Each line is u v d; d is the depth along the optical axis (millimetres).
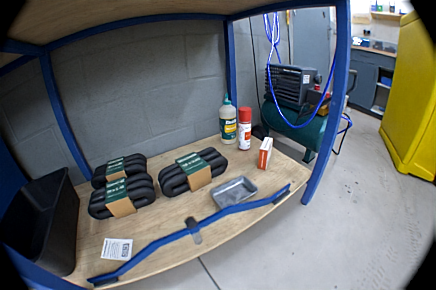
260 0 415
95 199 418
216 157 591
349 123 654
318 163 513
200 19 612
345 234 444
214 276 412
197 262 462
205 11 560
